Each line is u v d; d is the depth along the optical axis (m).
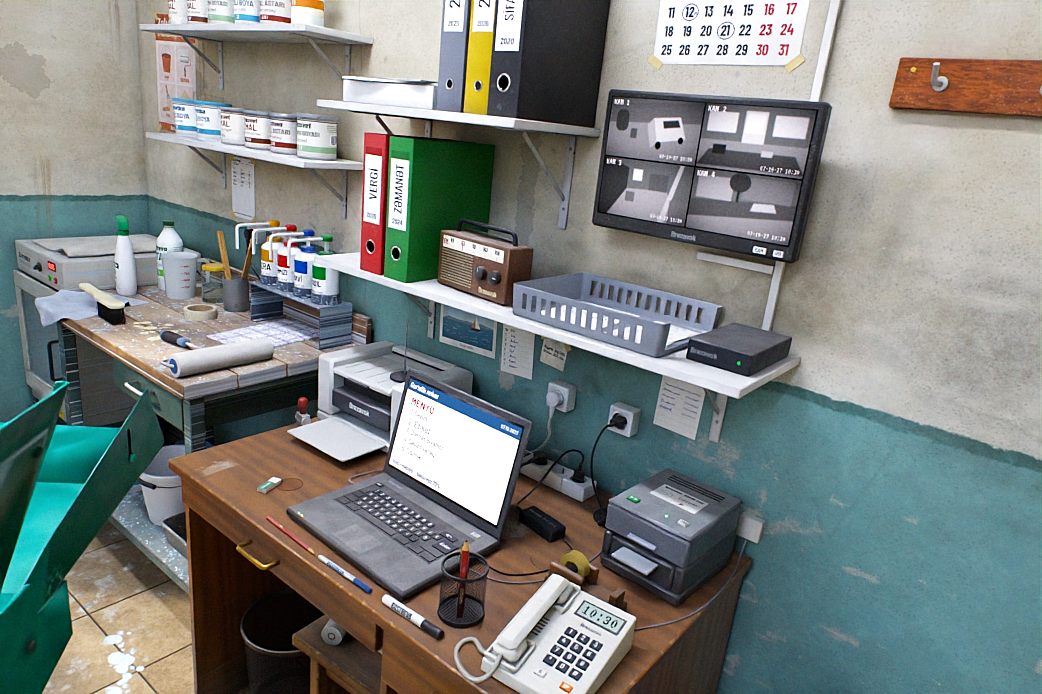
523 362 1.810
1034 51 1.064
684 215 1.367
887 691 1.371
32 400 2.832
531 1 1.279
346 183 2.124
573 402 1.720
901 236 1.219
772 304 1.367
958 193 1.156
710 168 1.318
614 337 1.292
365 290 2.162
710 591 1.361
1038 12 1.054
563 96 1.432
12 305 2.690
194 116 2.377
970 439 1.207
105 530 2.592
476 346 1.905
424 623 1.170
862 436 1.318
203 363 1.786
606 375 1.657
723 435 1.495
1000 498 1.194
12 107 2.528
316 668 1.575
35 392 2.759
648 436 1.613
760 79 1.321
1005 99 1.082
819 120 1.186
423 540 1.386
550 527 1.469
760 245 1.285
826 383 1.342
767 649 1.518
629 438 1.647
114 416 2.626
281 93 2.256
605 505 1.637
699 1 1.366
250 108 2.378
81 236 2.812
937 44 1.139
